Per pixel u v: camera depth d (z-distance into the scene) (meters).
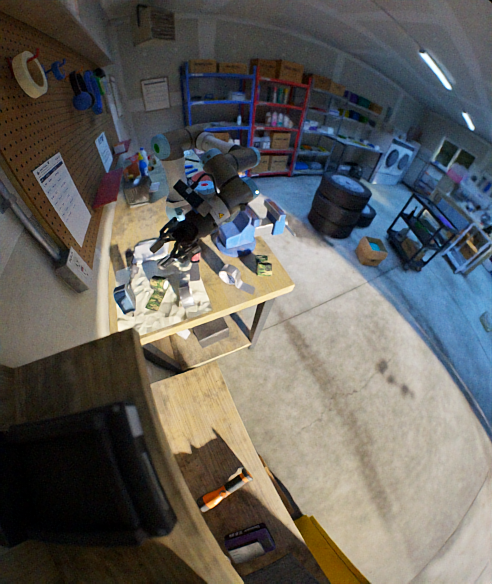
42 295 0.258
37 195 0.238
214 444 0.398
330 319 1.598
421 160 3.442
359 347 1.463
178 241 0.388
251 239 0.714
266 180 2.972
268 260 0.716
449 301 1.845
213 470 0.359
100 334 0.459
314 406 1.201
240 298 0.618
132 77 1.204
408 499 0.689
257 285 0.650
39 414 0.120
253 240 0.748
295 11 0.651
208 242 0.750
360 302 1.719
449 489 0.621
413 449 0.940
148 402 0.155
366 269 1.978
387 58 1.057
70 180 0.383
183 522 0.093
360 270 1.959
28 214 0.230
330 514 0.734
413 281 1.963
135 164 1.048
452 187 2.148
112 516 0.069
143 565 0.055
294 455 1.007
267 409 1.185
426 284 1.965
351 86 2.012
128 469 0.097
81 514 0.062
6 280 0.168
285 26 1.028
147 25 0.560
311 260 1.969
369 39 0.787
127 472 0.095
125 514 0.067
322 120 2.618
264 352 1.413
